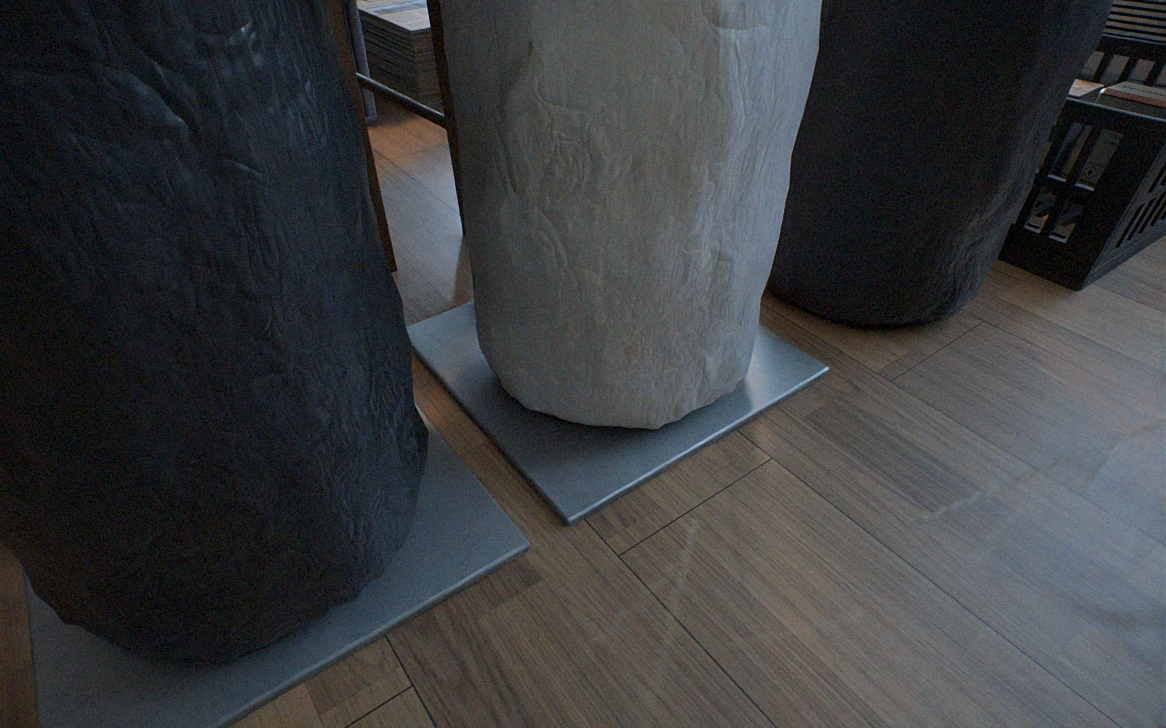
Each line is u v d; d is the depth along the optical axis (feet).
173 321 1.138
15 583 1.999
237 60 1.049
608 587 1.972
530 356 2.217
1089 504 2.182
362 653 1.823
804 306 2.962
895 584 1.967
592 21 1.532
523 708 1.709
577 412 2.264
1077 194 2.960
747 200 1.896
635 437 2.382
